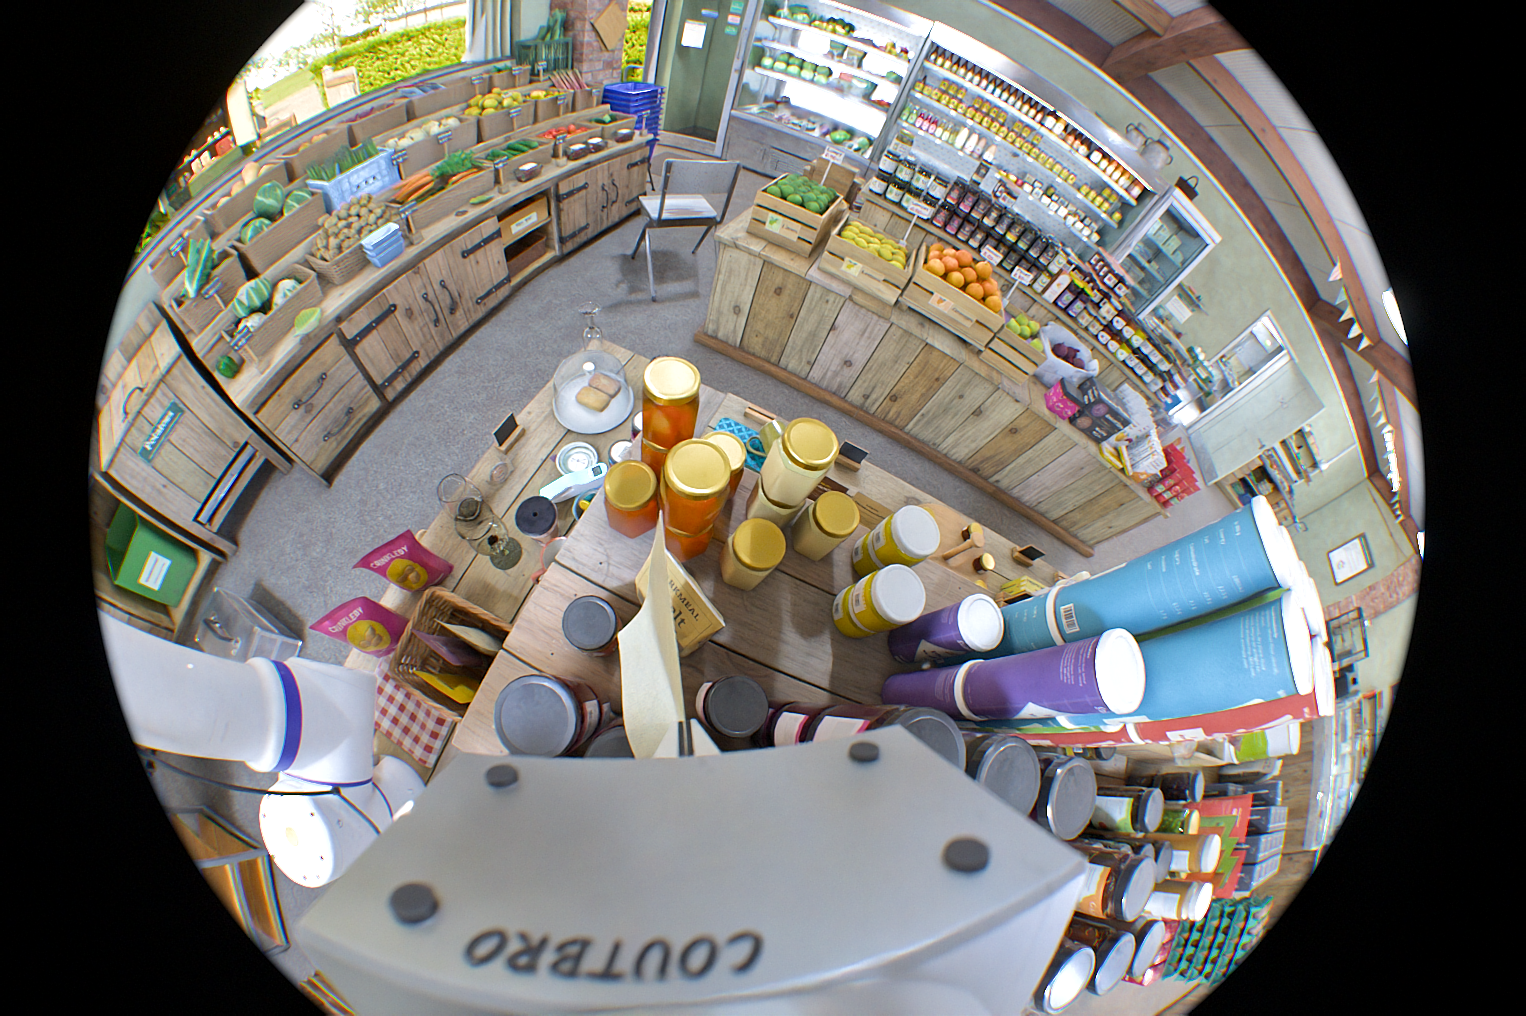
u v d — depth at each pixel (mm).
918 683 444
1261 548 160
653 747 248
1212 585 200
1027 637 393
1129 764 547
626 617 486
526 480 823
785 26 2388
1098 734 369
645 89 1871
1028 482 1903
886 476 1063
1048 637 366
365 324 1040
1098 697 220
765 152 3181
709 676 479
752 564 458
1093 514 1850
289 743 246
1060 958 137
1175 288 2847
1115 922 177
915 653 496
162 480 475
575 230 1963
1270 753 349
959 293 1360
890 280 1441
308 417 950
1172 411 4197
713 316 1869
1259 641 143
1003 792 192
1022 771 201
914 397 1810
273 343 734
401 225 1022
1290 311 1959
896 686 487
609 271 2131
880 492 1032
